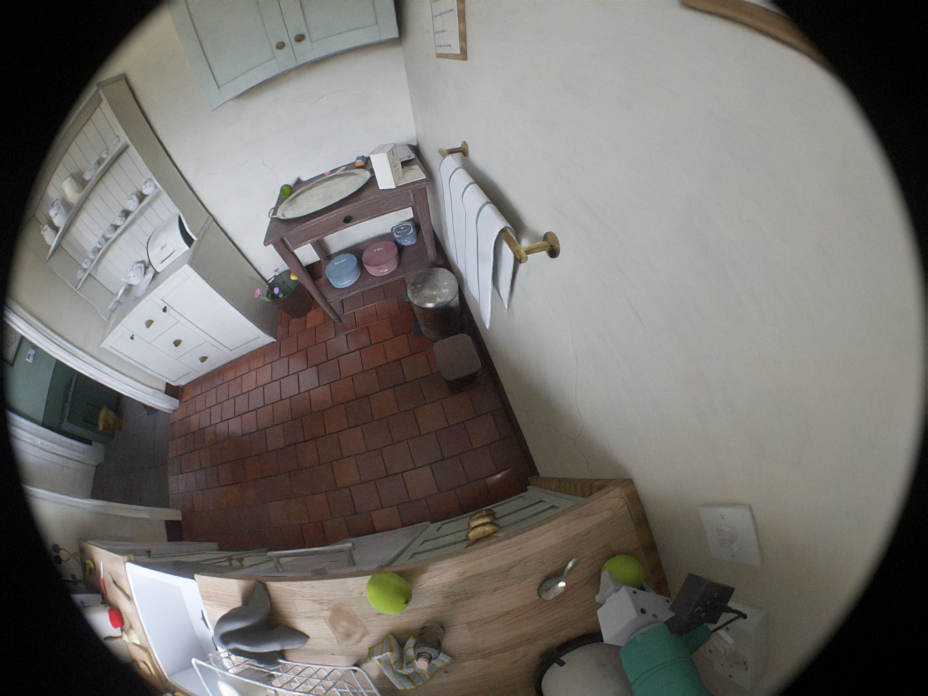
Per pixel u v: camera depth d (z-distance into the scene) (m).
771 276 0.107
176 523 0.931
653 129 0.150
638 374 0.311
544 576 0.313
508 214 0.539
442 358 1.261
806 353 0.089
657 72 0.106
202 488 1.121
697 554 0.215
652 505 0.322
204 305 1.045
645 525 0.331
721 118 0.086
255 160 0.901
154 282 0.783
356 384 1.435
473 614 0.289
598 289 0.344
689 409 0.230
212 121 0.587
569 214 0.339
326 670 0.215
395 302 1.667
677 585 0.249
